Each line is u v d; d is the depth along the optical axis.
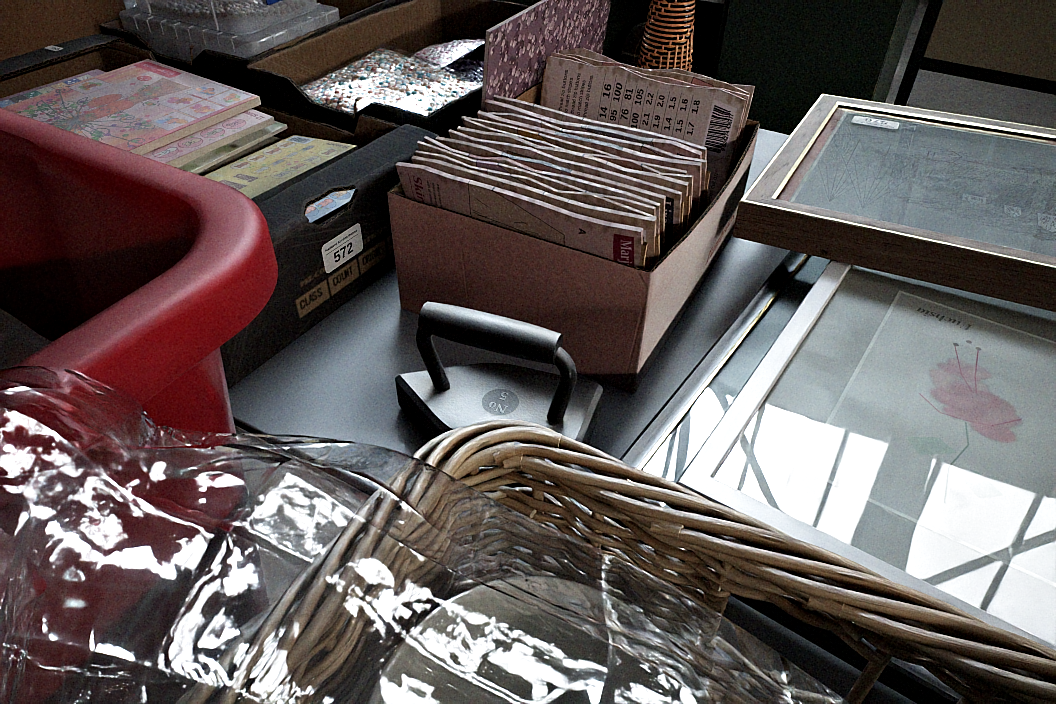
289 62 0.911
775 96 2.205
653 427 0.530
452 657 0.327
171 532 0.295
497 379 0.573
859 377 0.546
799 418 0.518
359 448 0.566
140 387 0.221
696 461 0.484
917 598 0.267
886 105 0.893
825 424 0.513
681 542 0.302
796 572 0.283
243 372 0.618
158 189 0.278
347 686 0.295
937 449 0.493
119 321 0.217
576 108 0.774
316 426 0.583
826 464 0.487
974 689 0.262
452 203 0.591
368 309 0.697
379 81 0.888
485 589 0.311
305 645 0.253
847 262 0.630
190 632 0.336
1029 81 2.328
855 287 0.624
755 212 0.648
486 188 0.563
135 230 0.293
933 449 0.493
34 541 0.232
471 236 0.596
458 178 0.573
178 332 0.227
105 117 0.790
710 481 0.471
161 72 0.889
